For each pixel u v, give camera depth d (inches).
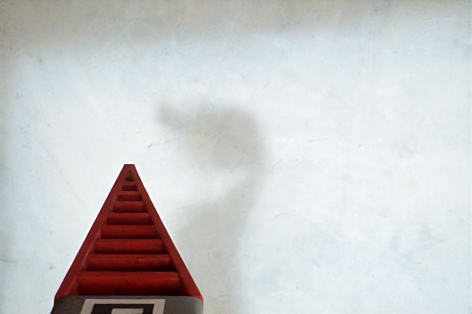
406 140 28.33
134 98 28.32
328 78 28.16
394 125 28.29
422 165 28.41
